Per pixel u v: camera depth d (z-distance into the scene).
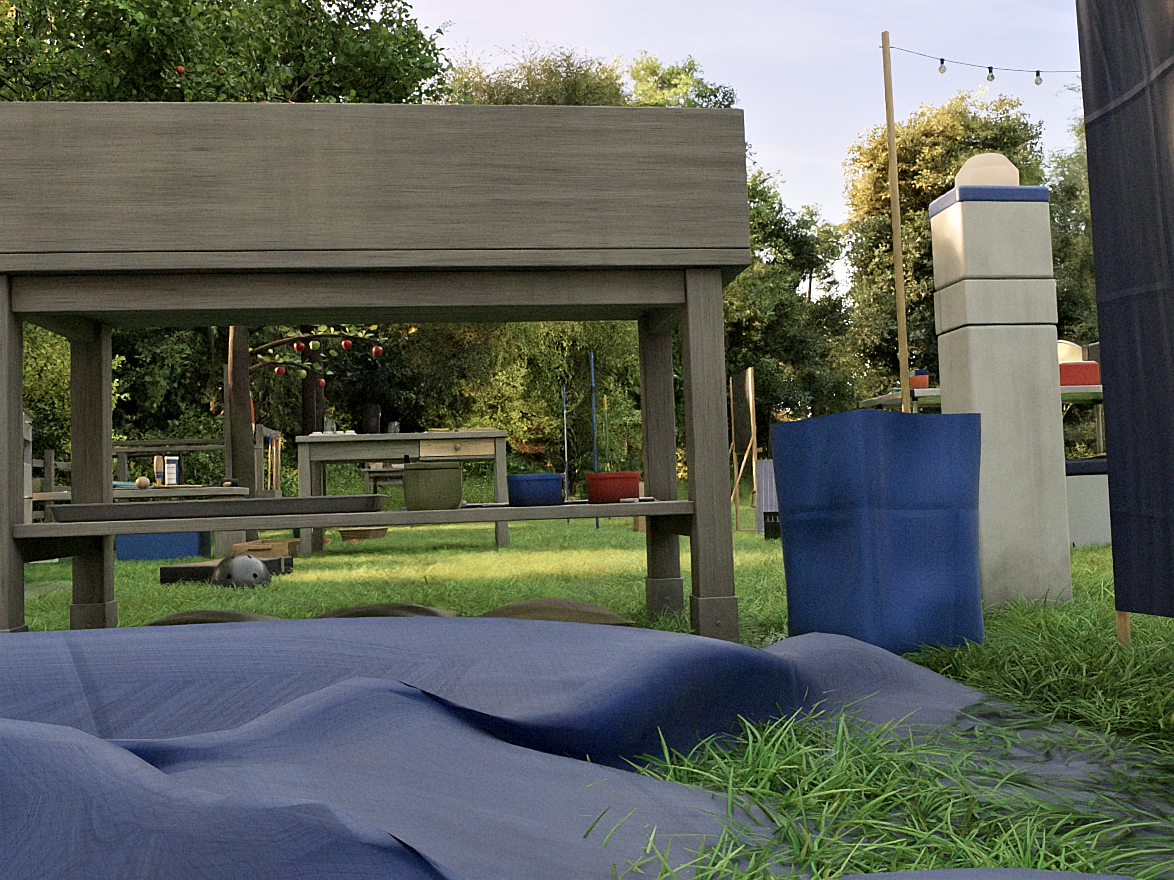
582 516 1.946
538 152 1.934
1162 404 1.637
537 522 12.377
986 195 2.253
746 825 0.813
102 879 0.563
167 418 23.586
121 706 1.021
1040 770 1.068
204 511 1.968
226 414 9.967
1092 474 4.291
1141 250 1.666
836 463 1.880
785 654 1.268
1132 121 1.663
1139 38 1.599
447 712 0.936
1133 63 1.635
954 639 1.854
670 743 1.079
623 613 2.426
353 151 1.890
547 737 0.968
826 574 1.911
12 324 1.836
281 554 5.697
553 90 37.158
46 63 7.184
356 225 1.883
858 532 1.843
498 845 0.671
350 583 3.611
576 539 6.920
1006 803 0.892
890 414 1.884
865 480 1.838
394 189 1.895
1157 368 1.644
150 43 6.823
